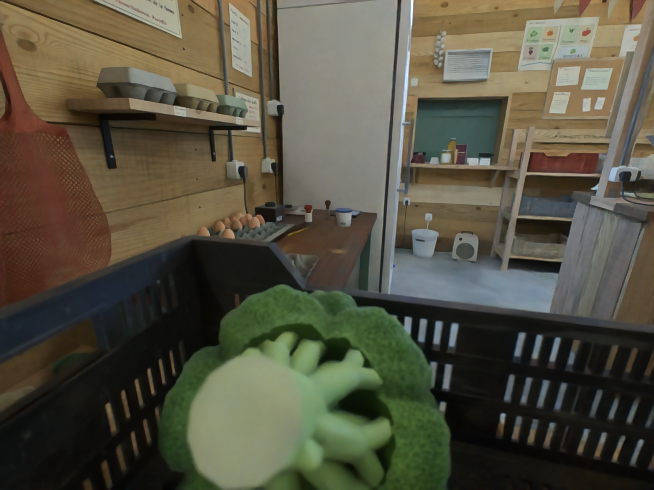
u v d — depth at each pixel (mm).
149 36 869
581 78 2760
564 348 212
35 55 613
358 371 165
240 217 1269
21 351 148
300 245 1074
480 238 3377
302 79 1609
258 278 256
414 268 3020
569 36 2710
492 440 247
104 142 759
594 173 2692
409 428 162
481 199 3262
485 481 225
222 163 1261
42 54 624
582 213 1746
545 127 2945
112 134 785
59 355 706
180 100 858
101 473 196
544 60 2800
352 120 1607
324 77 1580
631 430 217
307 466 99
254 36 1423
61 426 170
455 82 3016
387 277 1809
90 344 776
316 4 1496
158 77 746
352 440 133
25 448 154
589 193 1732
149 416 232
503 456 243
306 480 144
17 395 588
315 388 134
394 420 163
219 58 1186
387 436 155
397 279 2762
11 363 618
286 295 209
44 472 163
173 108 751
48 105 642
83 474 185
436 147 3440
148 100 736
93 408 187
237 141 1357
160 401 242
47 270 601
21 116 524
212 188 1210
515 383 228
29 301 154
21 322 147
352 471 146
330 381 143
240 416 94
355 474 148
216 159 1219
